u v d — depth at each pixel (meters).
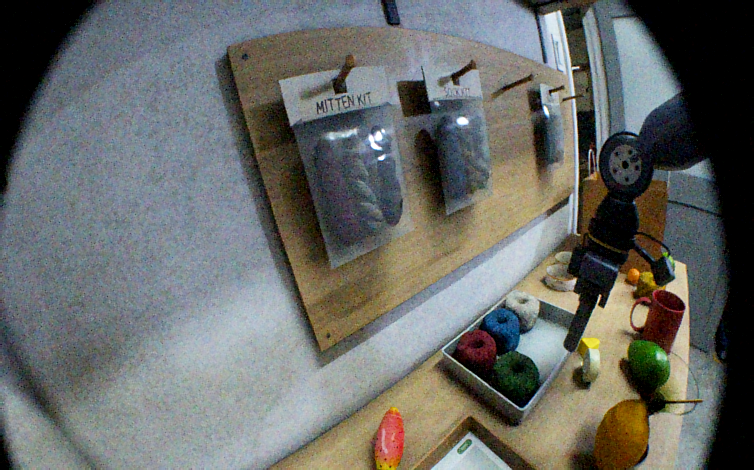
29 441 0.135
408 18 0.295
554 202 0.637
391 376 0.497
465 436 0.350
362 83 0.258
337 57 0.261
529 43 0.434
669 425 0.190
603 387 0.309
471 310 0.570
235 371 0.338
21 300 0.147
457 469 0.313
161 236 0.244
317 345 0.393
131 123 0.187
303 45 0.238
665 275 0.145
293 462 0.409
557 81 0.508
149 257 0.243
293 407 0.405
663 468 0.159
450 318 0.537
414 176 0.369
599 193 0.512
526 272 0.672
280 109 0.254
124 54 0.150
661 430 0.195
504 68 0.395
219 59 0.213
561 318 0.449
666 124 0.100
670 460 0.157
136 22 0.141
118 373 0.250
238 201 0.280
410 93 0.323
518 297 0.505
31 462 0.126
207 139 0.239
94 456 0.244
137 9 0.134
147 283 0.249
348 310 0.382
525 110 0.461
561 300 0.526
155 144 0.210
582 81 3.291
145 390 0.276
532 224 0.623
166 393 0.293
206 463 0.351
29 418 0.148
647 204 0.379
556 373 0.357
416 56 0.307
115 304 0.232
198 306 0.290
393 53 0.291
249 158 0.270
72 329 0.202
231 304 0.311
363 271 0.375
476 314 0.586
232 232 0.287
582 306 0.249
